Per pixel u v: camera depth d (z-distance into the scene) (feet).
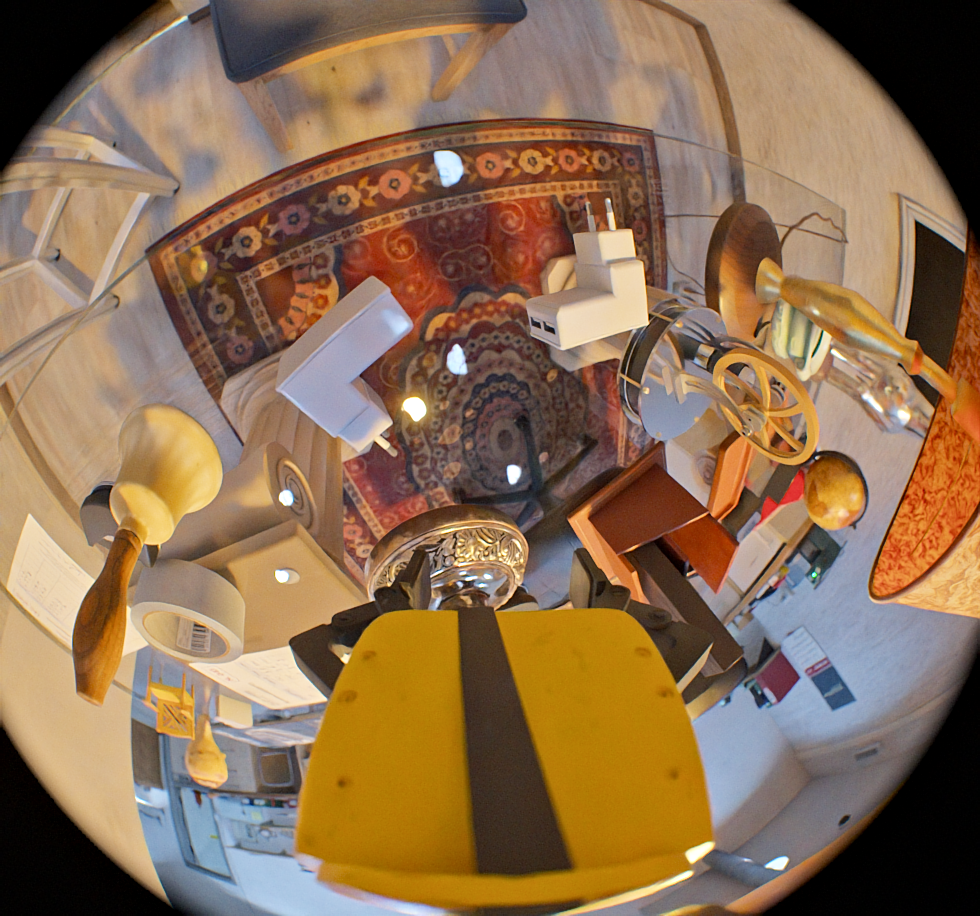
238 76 0.520
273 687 1.150
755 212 0.588
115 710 1.403
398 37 0.755
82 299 1.204
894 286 1.293
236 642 0.679
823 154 1.255
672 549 0.888
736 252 0.639
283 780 5.690
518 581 0.965
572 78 1.885
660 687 0.218
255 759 5.414
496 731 0.171
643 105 2.156
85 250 1.185
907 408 0.585
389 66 1.500
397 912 2.347
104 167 0.495
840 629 3.019
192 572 0.646
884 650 1.745
